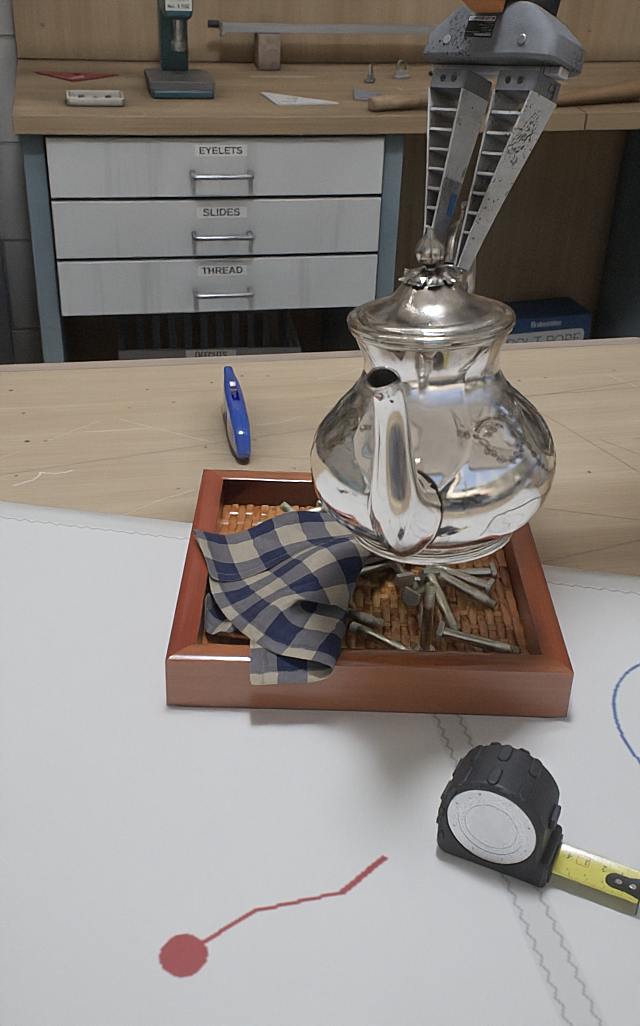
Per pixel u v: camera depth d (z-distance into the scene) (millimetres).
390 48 2734
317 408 1233
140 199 2260
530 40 720
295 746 773
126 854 688
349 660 788
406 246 2985
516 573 907
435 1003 610
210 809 721
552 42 713
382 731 789
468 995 615
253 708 804
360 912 657
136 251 2295
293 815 719
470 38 752
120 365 1314
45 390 1246
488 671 788
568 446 1176
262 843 698
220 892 666
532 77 725
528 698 799
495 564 947
